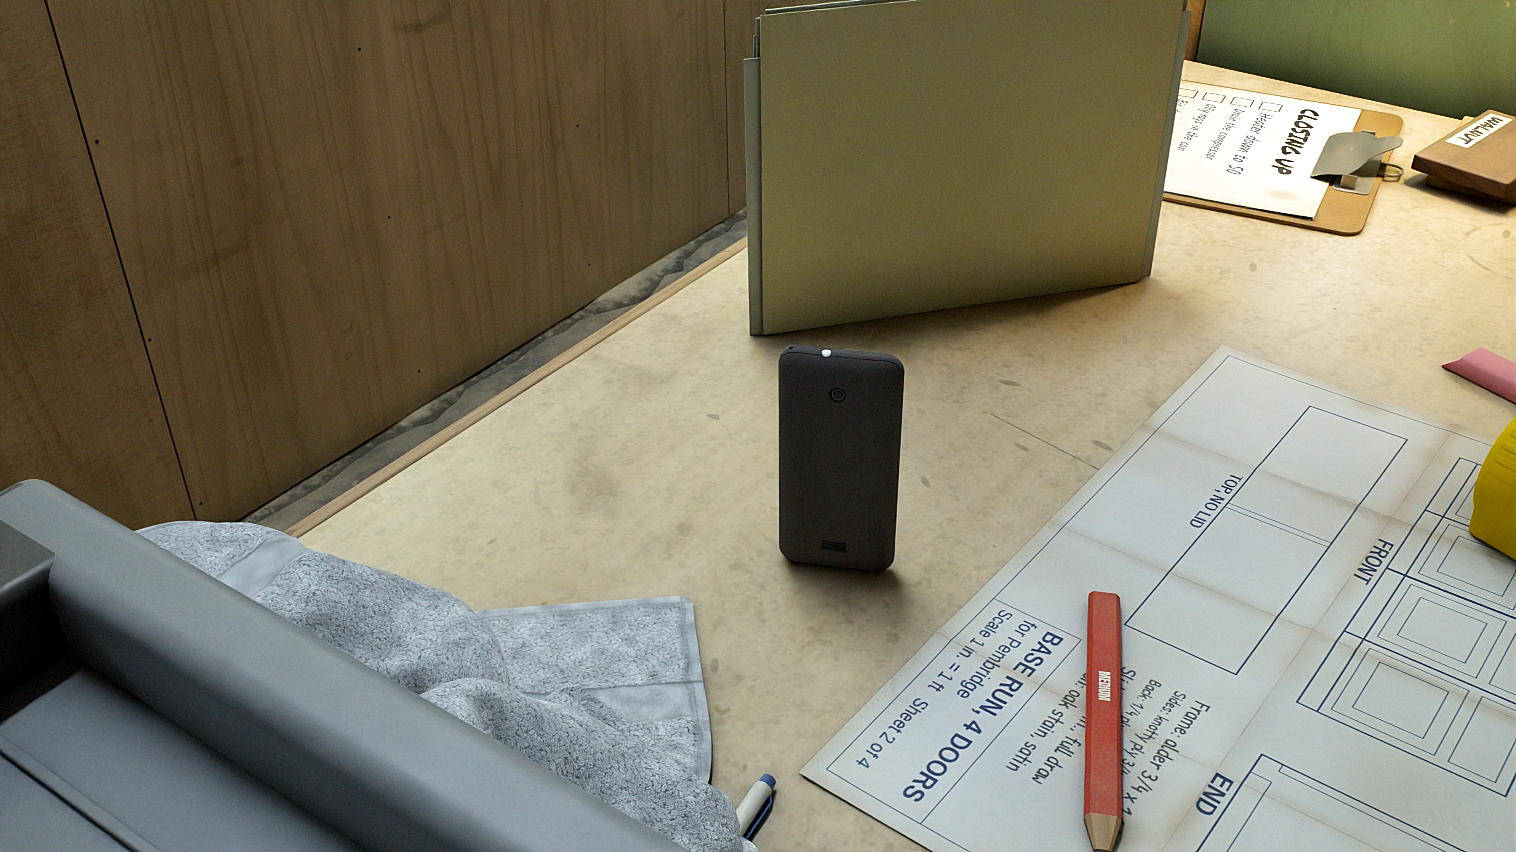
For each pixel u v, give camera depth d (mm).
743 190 2711
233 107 1760
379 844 363
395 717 364
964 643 690
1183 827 601
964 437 831
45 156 1588
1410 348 903
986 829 602
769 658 686
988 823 605
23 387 1657
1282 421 839
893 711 656
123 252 1704
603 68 2281
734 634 700
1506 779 620
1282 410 848
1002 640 693
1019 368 889
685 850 332
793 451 698
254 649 385
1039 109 882
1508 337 912
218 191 1782
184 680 386
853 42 828
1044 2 845
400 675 571
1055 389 870
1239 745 637
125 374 1761
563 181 2293
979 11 837
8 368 1635
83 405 1728
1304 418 841
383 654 577
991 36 848
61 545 421
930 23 834
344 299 2005
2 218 1572
